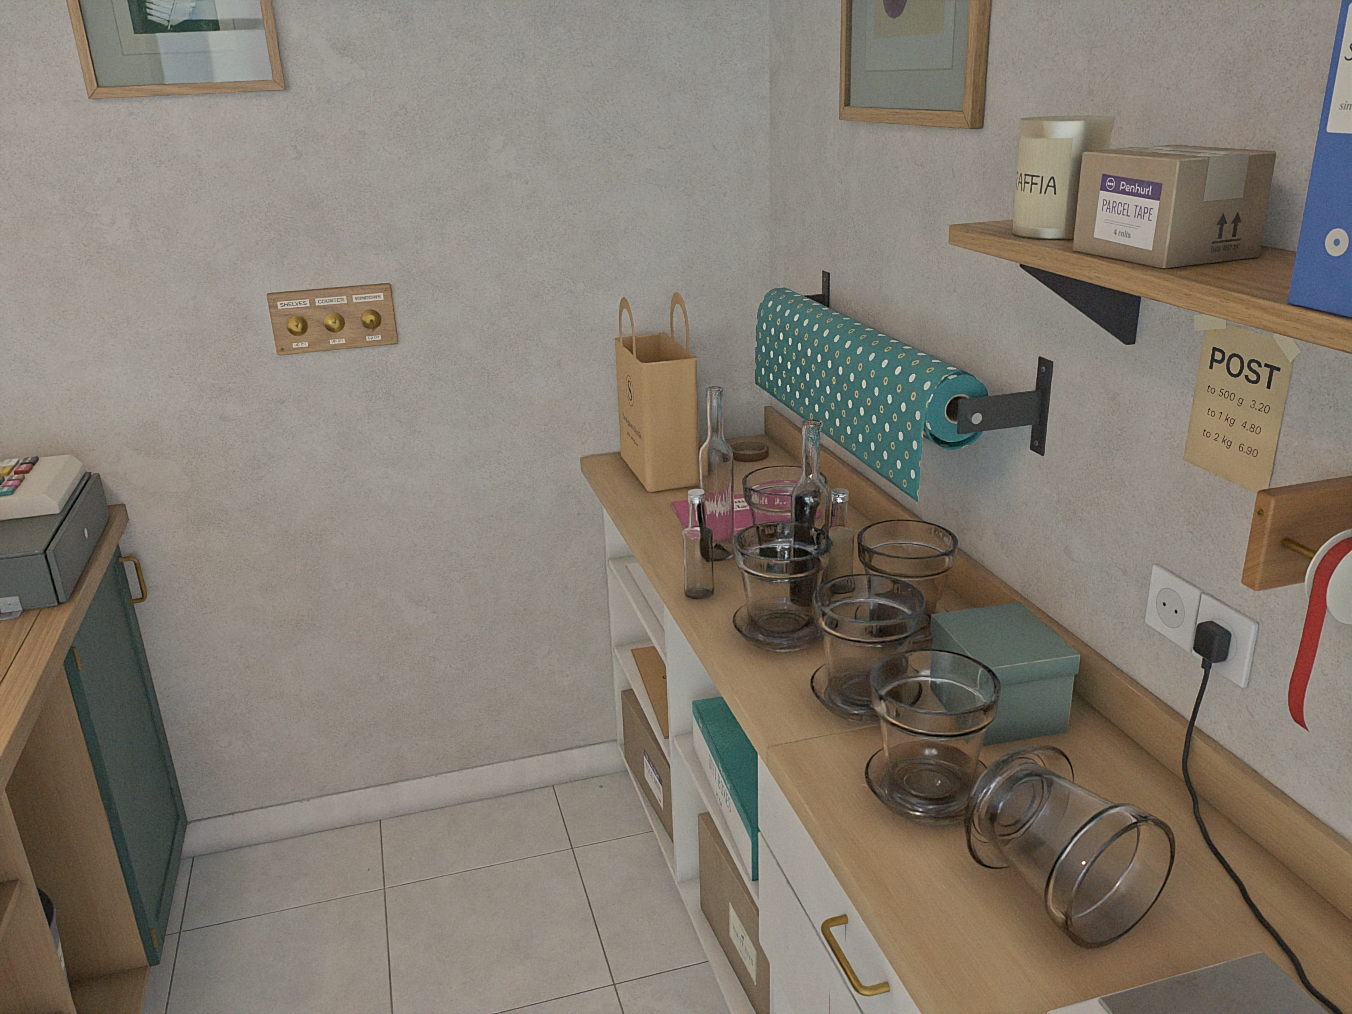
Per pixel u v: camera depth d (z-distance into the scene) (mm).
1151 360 1334
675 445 2306
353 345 2326
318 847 2675
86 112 2055
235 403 2317
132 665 2340
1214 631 1251
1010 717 1426
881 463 1710
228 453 2350
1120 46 1311
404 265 2311
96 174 2096
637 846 2637
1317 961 1080
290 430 2368
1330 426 1095
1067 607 1575
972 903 1170
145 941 2173
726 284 2523
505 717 2771
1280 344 1139
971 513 1801
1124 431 1400
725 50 2335
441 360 2404
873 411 1716
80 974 2155
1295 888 1174
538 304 2419
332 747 2668
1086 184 1114
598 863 2586
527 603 2674
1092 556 1501
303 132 2168
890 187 1917
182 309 2223
